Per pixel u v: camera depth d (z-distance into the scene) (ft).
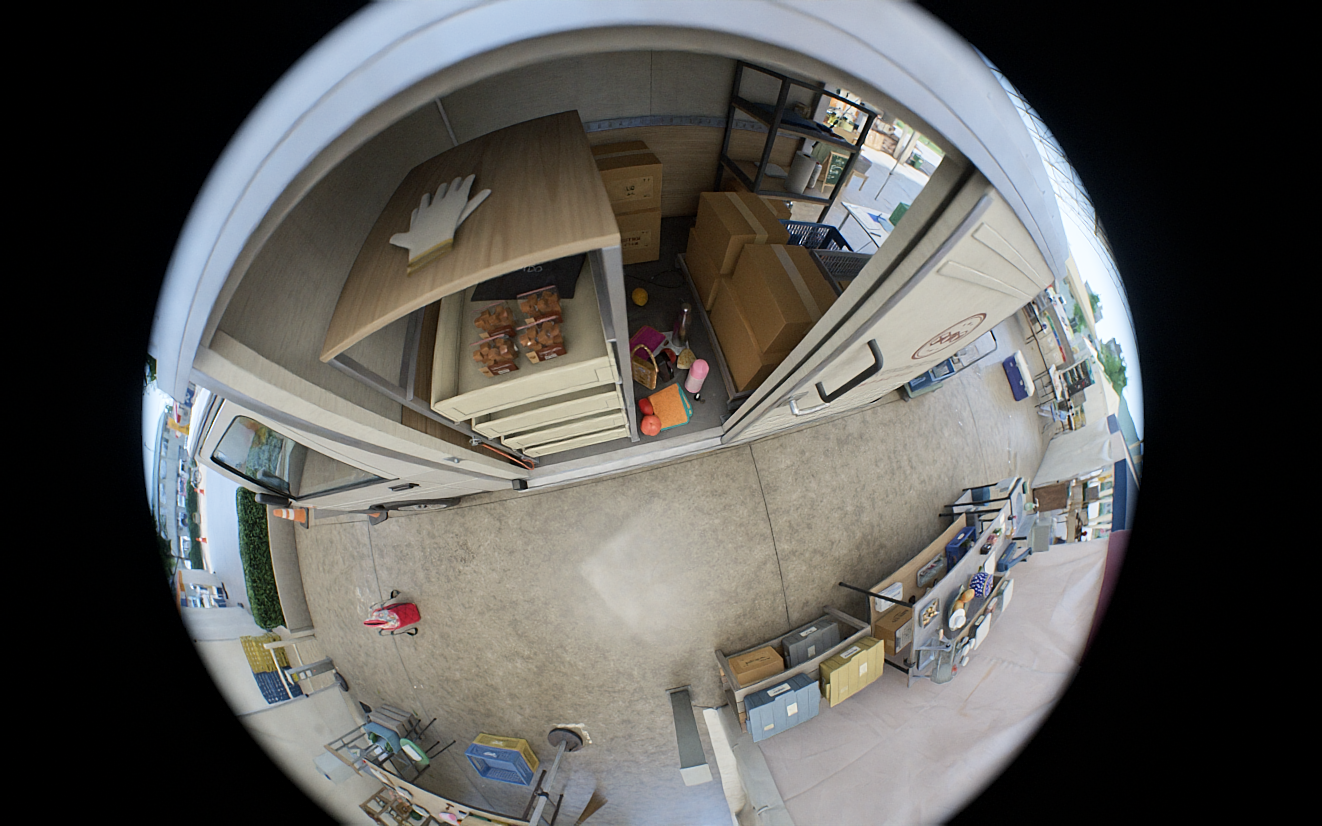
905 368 2.212
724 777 3.536
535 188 0.931
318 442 1.326
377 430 1.219
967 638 1.815
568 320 2.108
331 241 0.877
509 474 3.248
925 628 2.377
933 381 5.179
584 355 2.026
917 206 0.554
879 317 1.016
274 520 4.114
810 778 1.518
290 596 3.599
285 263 0.538
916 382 5.857
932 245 0.564
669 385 4.044
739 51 0.188
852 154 2.392
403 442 1.489
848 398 2.919
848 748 1.785
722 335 3.779
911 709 1.724
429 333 2.234
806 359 1.801
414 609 4.768
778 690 3.035
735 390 3.763
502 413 2.500
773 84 2.095
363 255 0.912
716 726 4.205
